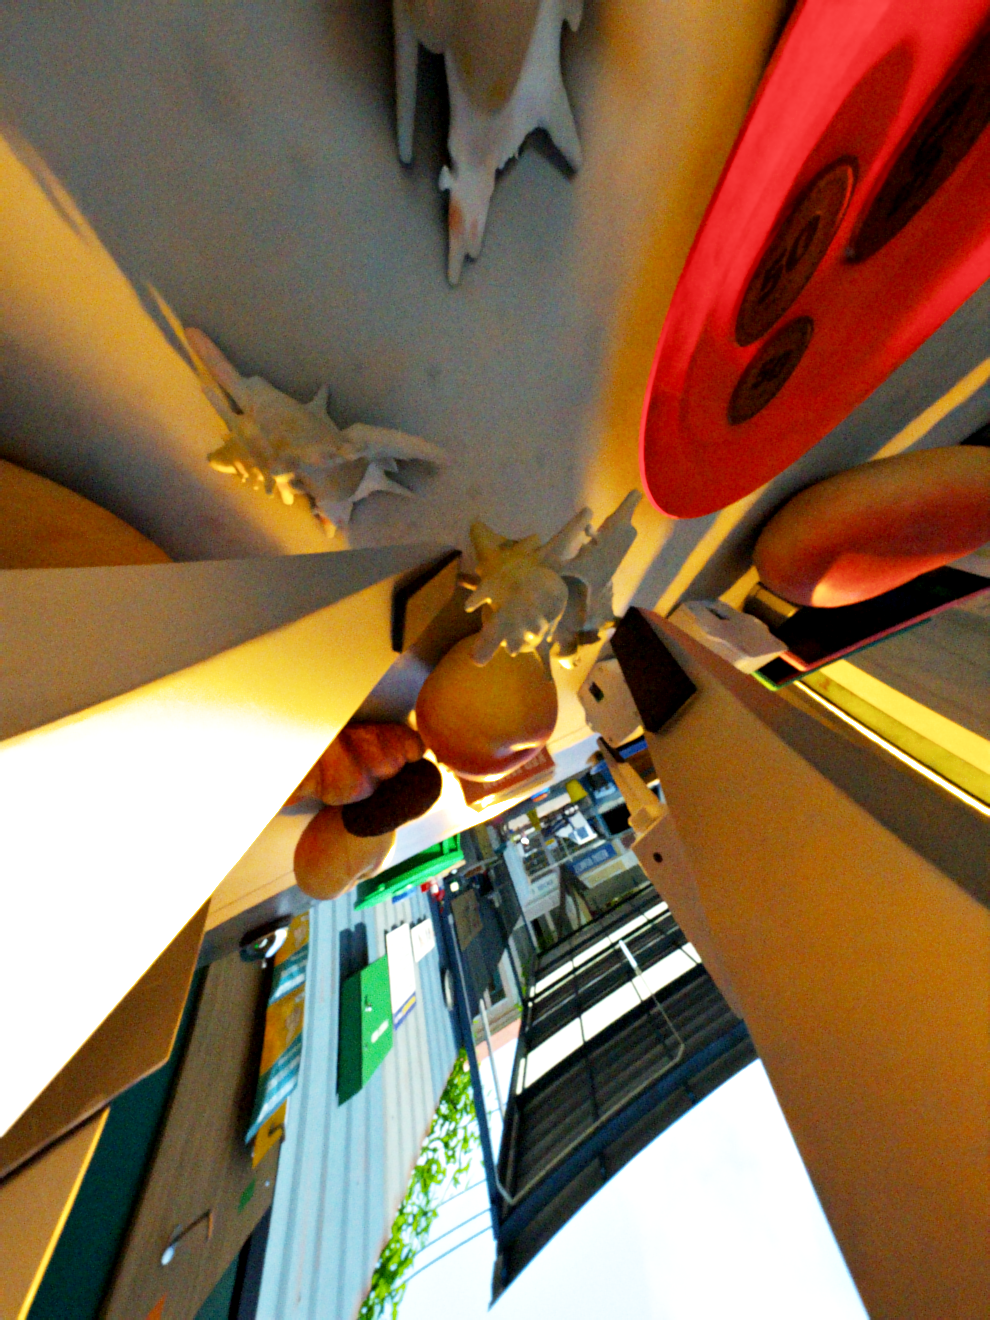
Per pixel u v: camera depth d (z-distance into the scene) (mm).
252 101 53
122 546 58
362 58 54
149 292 59
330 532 96
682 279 74
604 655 262
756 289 91
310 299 65
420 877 1744
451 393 84
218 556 92
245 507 85
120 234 56
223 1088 663
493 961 4762
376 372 75
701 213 80
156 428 70
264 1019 757
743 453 132
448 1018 3077
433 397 83
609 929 6806
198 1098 631
